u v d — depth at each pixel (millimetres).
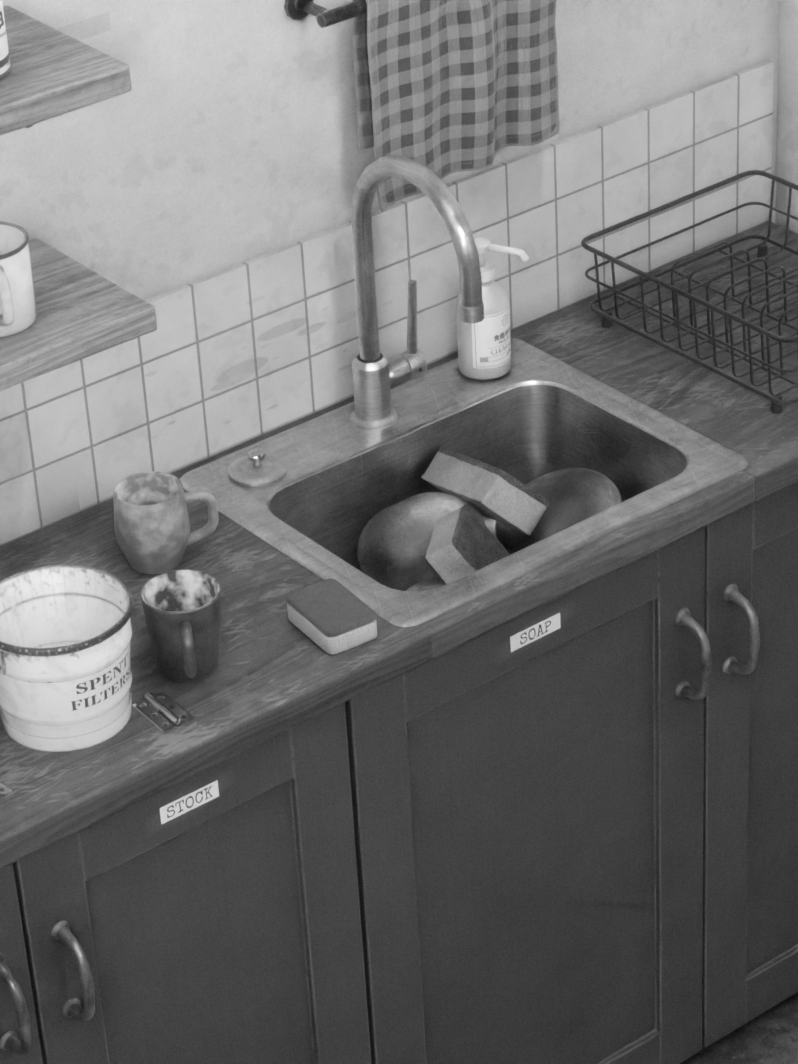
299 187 3321
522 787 3285
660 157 3652
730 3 3633
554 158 3540
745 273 3704
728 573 3348
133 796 2884
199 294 3282
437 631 3062
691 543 3286
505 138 3402
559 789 3327
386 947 3236
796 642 3493
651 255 3713
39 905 2885
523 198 3534
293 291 3366
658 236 3707
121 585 2926
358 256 3315
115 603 2949
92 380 3236
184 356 3304
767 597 3424
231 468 3347
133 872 2959
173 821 2954
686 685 3373
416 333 3417
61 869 2884
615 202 3635
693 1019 3657
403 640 3046
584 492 3375
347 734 3076
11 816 2827
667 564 3274
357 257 3317
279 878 3096
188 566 3191
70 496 3282
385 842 3166
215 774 2964
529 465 3539
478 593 3110
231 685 2994
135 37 3099
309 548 3204
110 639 2863
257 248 3318
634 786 3410
